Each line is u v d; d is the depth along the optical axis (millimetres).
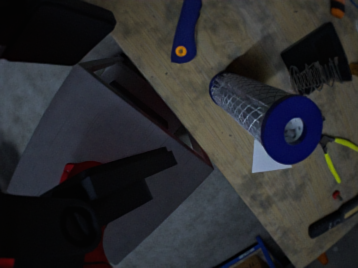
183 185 658
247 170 497
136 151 621
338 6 376
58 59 94
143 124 602
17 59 78
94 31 89
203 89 443
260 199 522
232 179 500
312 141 214
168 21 403
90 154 615
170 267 1727
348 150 508
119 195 68
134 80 1096
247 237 1688
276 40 423
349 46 432
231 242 1689
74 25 79
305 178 517
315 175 518
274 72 441
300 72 424
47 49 84
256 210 530
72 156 613
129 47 412
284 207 536
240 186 507
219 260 1740
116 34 403
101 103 580
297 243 582
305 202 539
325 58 426
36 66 1237
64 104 573
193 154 634
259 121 228
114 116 591
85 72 555
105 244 705
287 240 573
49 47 83
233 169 493
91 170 55
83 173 55
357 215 586
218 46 422
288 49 415
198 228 1622
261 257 1618
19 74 1238
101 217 59
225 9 402
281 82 448
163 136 614
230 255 1732
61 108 575
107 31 93
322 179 524
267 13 407
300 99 200
